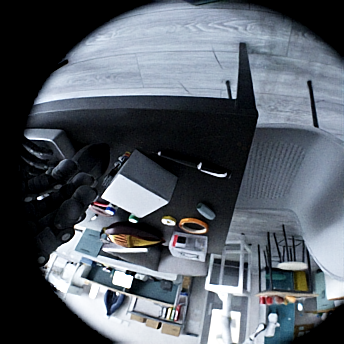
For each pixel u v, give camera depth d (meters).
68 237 0.088
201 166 0.288
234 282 3.679
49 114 0.261
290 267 1.728
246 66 0.381
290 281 3.184
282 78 0.770
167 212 0.478
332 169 0.501
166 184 0.312
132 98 0.265
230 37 0.675
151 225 0.584
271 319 1.745
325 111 0.846
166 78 0.870
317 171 0.572
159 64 0.816
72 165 0.117
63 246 3.486
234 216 1.932
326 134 0.442
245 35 0.657
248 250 2.374
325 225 0.575
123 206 0.349
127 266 2.020
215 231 0.526
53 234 0.081
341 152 0.431
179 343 2.862
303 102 0.838
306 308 3.132
